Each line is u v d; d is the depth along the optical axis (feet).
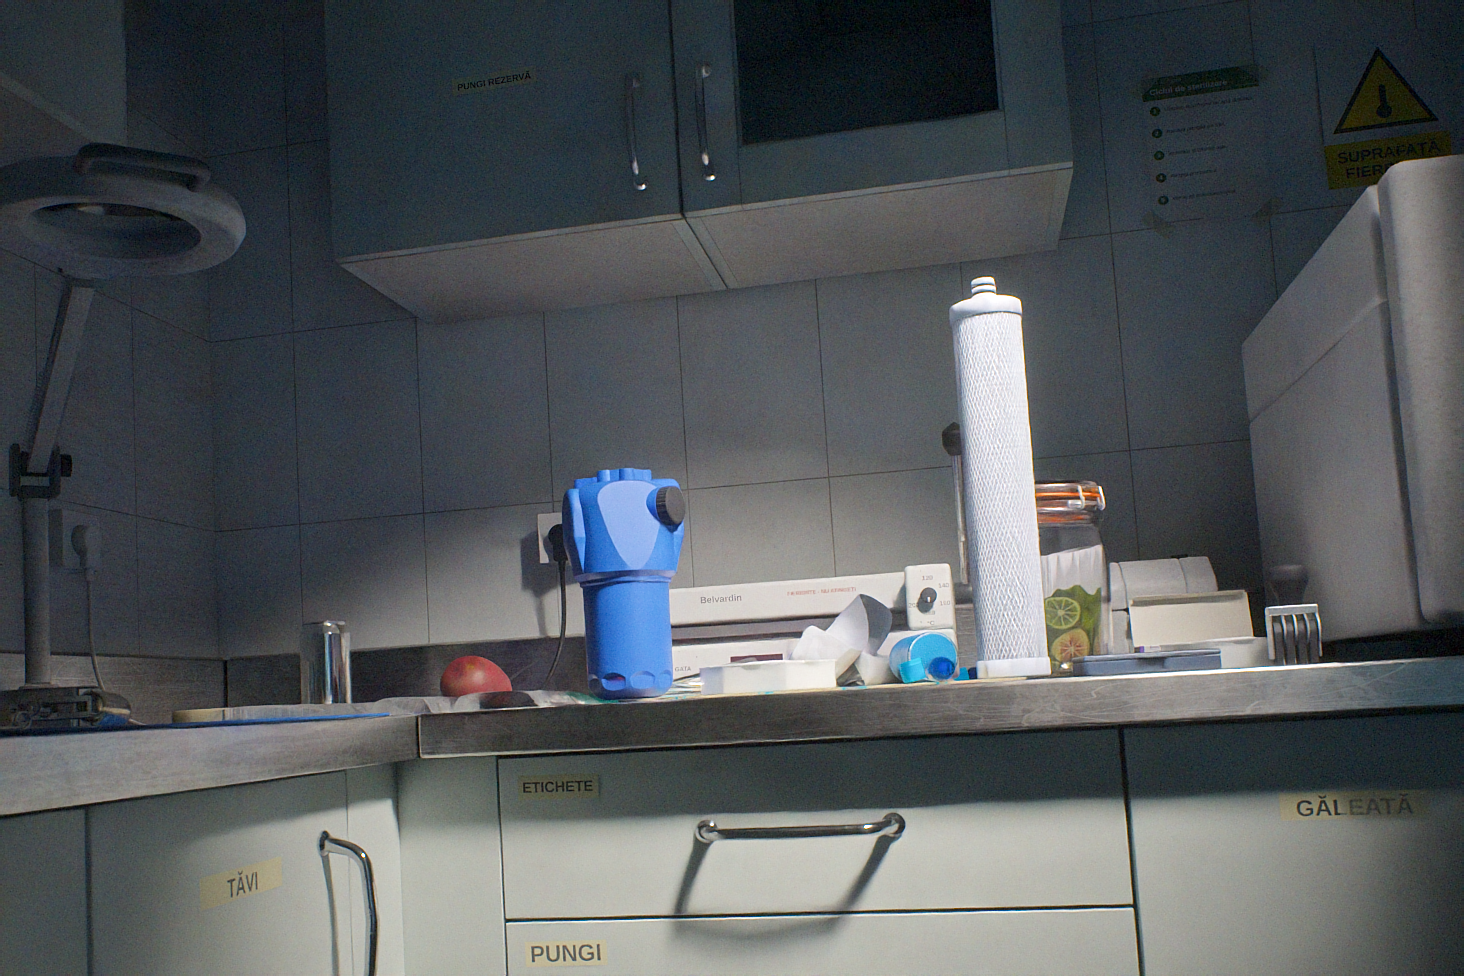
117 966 2.668
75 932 2.553
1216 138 5.825
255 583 6.663
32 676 4.708
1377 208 3.650
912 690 3.606
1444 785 3.425
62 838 2.537
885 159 5.055
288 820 3.371
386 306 6.625
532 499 6.392
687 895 3.811
